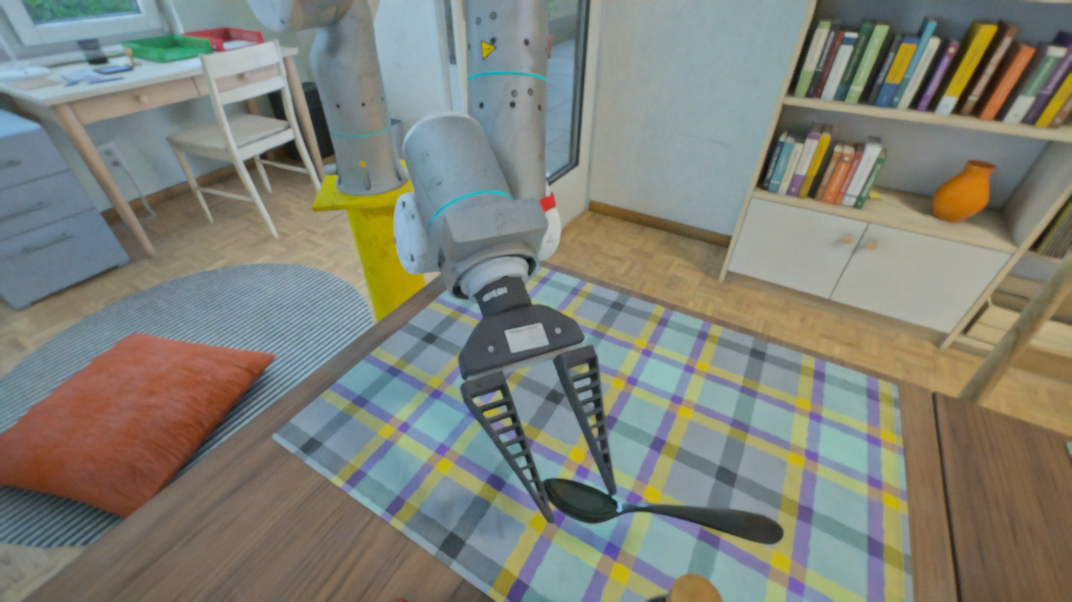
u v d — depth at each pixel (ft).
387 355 2.034
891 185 5.645
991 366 2.412
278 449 1.665
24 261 5.891
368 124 2.923
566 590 1.300
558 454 1.639
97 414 4.101
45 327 5.833
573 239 7.470
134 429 4.008
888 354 5.392
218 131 7.238
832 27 4.465
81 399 4.235
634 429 1.723
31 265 5.961
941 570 1.339
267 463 1.621
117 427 4.003
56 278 6.218
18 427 4.069
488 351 1.324
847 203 5.233
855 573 1.330
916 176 5.468
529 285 2.437
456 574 1.336
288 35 9.623
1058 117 4.013
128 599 1.289
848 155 4.979
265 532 1.433
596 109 7.161
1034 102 4.064
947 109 4.353
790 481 1.556
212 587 1.312
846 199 5.218
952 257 4.887
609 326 2.178
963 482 1.553
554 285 2.436
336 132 2.946
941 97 4.403
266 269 6.798
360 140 2.957
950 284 5.030
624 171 7.500
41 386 5.039
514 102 1.790
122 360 4.650
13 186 5.603
